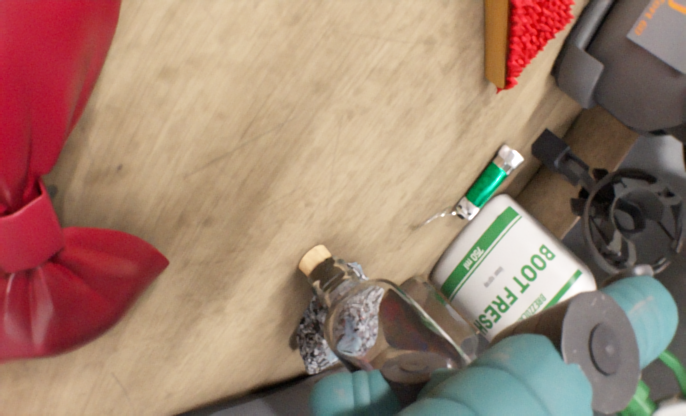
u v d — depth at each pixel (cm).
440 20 14.6
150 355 16.9
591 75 22.7
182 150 11.2
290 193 15.9
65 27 5.8
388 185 20.7
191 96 10.3
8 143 5.8
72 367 13.8
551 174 39.2
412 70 15.6
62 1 5.5
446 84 17.9
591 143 37.2
